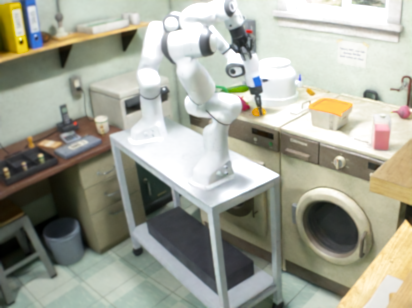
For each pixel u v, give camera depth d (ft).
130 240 9.388
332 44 8.717
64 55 8.522
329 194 6.994
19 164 7.345
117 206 8.886
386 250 4.767
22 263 7.410
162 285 8.173
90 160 8.023
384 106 8.246
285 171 7.525
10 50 7.320
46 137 8.500
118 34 9.837
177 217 8.492
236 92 8.751
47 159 7.521
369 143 6.698
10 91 7.889
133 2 9.924
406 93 8.224
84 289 7.878
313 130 7.113
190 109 5.885
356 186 6.787
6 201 7.652
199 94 5.377
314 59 9.095
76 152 7.742
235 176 6.384
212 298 6.978
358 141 6.756
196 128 8.456
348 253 7.306
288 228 8.038
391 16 7.750
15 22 6.906
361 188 6.747
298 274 8.453
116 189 8.758
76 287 7.905
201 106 5.745
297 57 9.316
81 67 9.228
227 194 5.925
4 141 8.035
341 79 8.915
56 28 8.410
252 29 9.542
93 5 9.020
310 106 7.164
